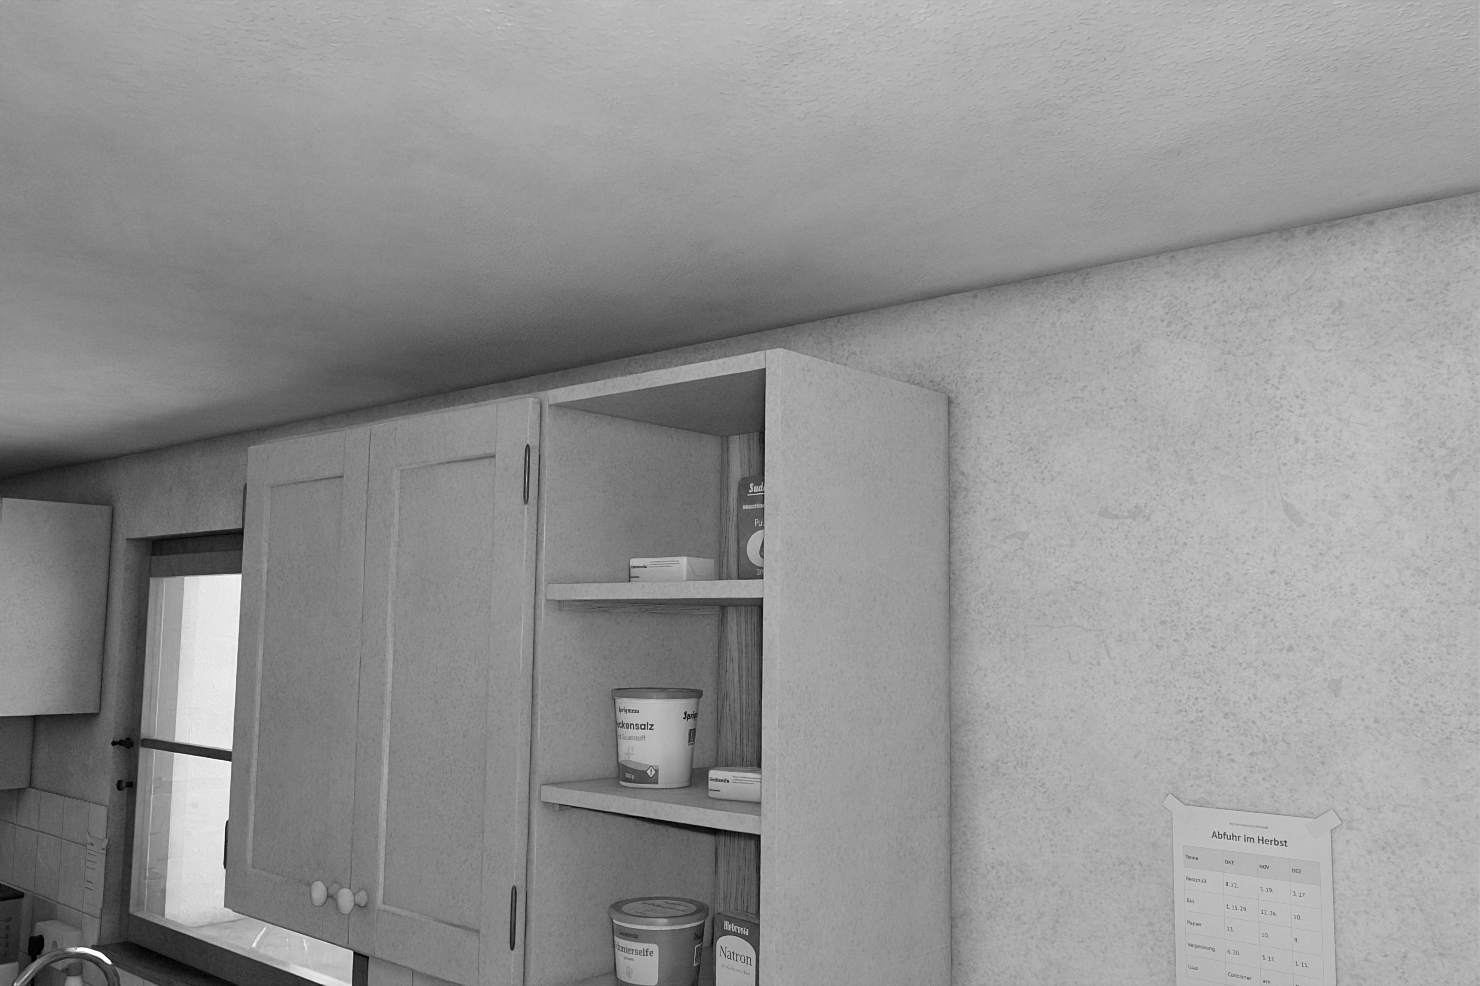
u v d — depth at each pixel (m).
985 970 1.358
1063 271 1.363
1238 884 1.189
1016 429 1.391
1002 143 1.010
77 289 1.489
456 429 1.530
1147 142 1.004
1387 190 1.104
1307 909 1.146
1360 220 1.169
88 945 2.847
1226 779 1.206
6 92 0.936
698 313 1.565
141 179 1.117
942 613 1.413
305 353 1.824
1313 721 1.158
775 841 1.171
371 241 1.288
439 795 1.500
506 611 1.434
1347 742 1.138
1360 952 1.116
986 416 1.417
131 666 2.913
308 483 1.765
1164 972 1.230
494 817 1.417
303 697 1.724
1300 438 1.188
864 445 1.316
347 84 0.915
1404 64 0.862
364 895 1.567
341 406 2.262
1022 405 1.388
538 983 1.388
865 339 1.540
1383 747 1.118
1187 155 1.030
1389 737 1.115
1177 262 1.284
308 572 1.744
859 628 1.290
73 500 3.148
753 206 1.167
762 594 1.213
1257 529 1.207
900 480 1.364
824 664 1.242
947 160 1.047
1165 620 1.260
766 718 1.191
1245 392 1.226
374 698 1.597
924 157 1.041
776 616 1.194
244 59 0.877
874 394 1.336
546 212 1.191
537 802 1.402
